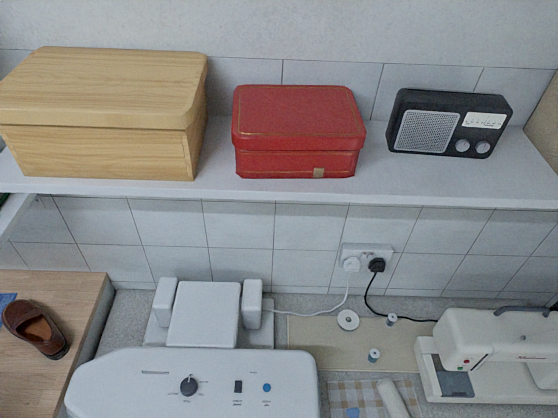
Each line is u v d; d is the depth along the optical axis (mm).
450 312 997
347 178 705
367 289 1246
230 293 1130
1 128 608
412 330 1260
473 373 1094
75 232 1128
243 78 782
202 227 1108
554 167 737
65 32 720
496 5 680
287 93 729
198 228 1111
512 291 1333
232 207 1048
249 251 1185
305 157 664
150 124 587
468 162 751
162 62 693
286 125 653
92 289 1215
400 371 1164
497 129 710
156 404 905
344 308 1310
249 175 687
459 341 943
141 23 707
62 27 713
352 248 1133
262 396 926
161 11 692
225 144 766
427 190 690
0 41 733
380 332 1250
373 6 683
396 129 726
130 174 673
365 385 1132
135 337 1212
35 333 1084
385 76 776
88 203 1042
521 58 748
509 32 713
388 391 1086
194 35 722
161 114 575
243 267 1245
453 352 961
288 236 1133
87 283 1229
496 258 1200
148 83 638
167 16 698
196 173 701
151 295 1319
